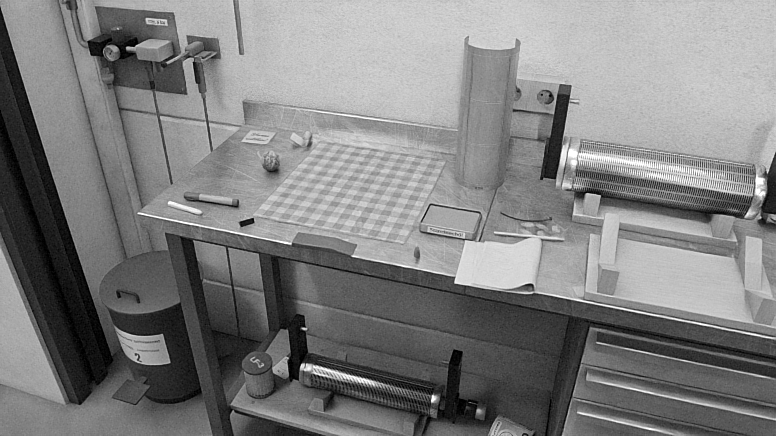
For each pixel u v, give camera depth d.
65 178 1.881
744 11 1.264
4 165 1.604
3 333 1.932
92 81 1.837
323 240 1.280
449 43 1.496
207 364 1.685
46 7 1.694
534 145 1.549
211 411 1.802
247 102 1.743
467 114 1.394
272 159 1.521
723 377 1.149
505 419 1.686
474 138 1.411
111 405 2.054
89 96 1.872
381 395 1.765
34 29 1.669
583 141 1.366
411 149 1.655
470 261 1.239
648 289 1.141
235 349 2.246
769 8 1.246
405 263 1.237
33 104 1.714
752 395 1.192
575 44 1.407
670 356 1.166
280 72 1.680
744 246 1.188
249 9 1.609
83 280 2.003
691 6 1.291
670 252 1.239
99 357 2.109
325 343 2.067
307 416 1.814
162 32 1.722
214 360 1.713
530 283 1.179
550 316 1.836
